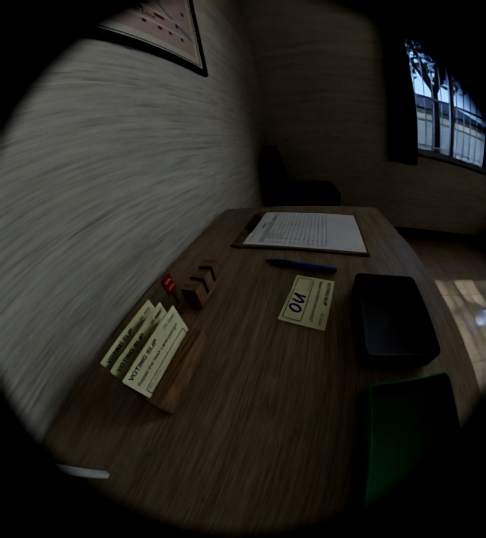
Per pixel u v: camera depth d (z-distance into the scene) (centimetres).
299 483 7.2
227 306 27.5
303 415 13.0
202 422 13.7
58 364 15.0
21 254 11.5
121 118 23.2
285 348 19.9
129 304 31.1
